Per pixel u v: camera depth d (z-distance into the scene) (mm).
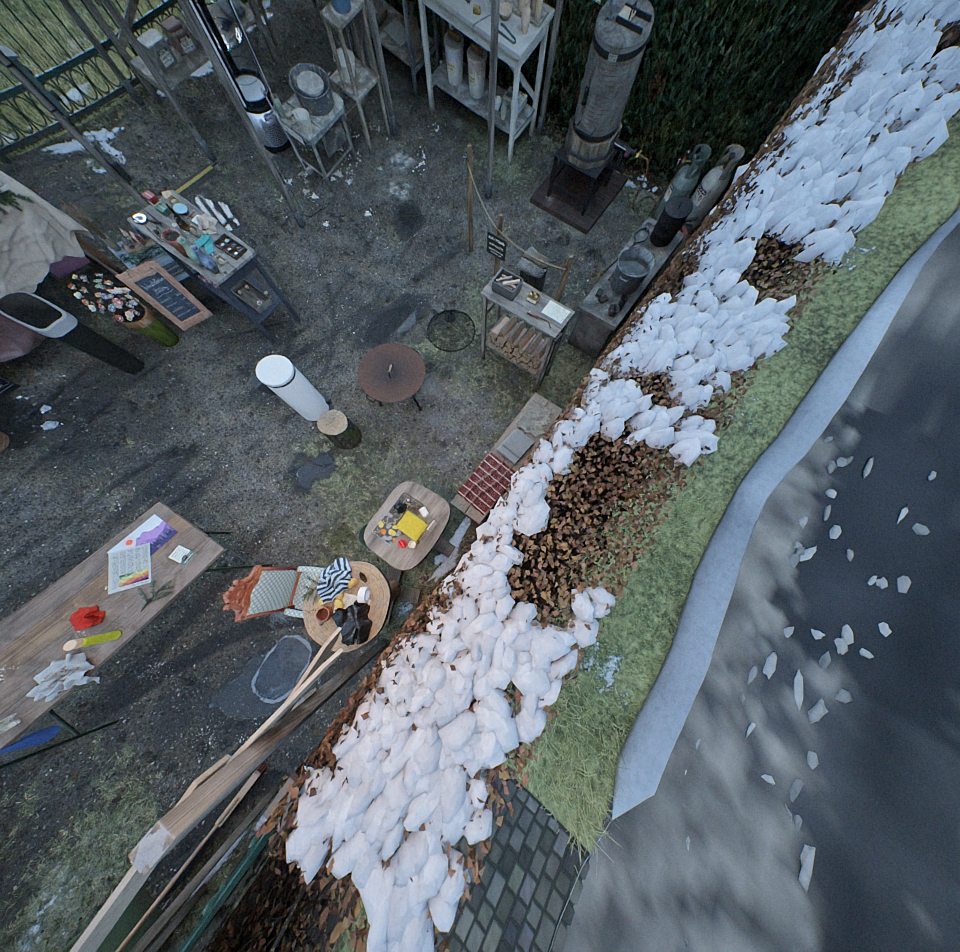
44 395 3457
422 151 4461
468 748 1189
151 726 2725
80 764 2679
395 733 1208
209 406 3469
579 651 1335
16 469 3260
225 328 3722
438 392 3560
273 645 2864
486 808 1176
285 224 4119
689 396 1565
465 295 3912
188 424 3410
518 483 1444
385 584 2009
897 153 1921
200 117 4448
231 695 2769
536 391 3576
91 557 2318
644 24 3218
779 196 1923
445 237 4131
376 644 2717
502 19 3784
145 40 4092
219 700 2761
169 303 3507
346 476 3284
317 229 4116
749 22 3442
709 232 1915
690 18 3497
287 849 1127
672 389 1591
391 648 1297
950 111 1939
